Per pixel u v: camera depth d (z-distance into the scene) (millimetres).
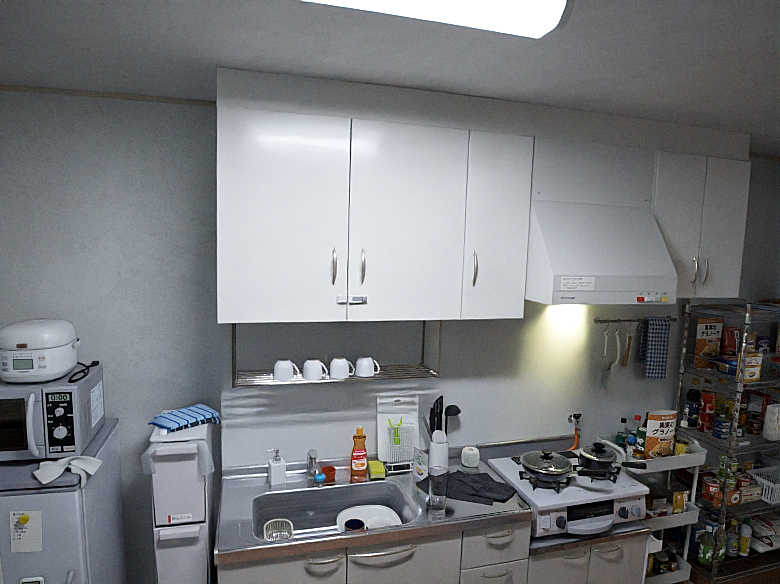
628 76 1579
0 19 1252
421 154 1822
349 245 1790
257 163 1670
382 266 1832
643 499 2130
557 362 2528
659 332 2602
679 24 1185
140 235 2040
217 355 2181
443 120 1850
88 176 1961
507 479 2204
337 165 1744
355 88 1749
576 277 1856
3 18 1246
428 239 1868
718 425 2544
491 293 1967
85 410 1691
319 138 1716
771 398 2855
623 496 2081
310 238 1748
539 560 1987
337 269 1788
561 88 1737
